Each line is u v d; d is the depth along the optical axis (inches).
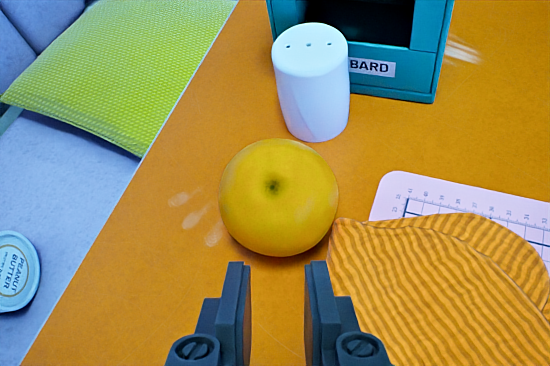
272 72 15.16
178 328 10.80
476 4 15.78
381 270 10.22
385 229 10.53
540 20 14.98
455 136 12.86
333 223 11.05
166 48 28.37
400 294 10.05
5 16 31.55
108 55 28.52
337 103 12.19
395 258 10.29
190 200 12.76
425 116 13.38
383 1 15.62
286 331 10.46
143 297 11.34
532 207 11.24
